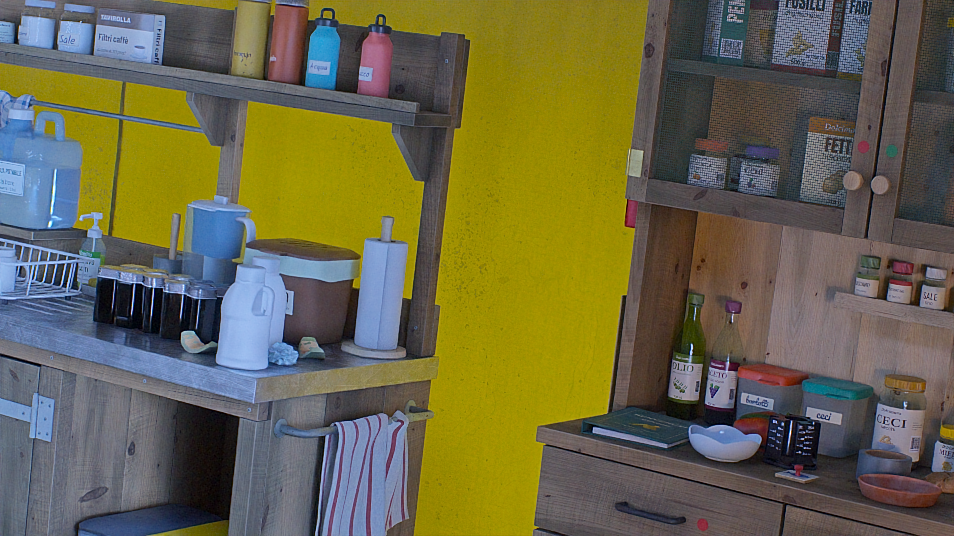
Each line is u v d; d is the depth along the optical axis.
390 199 4.751
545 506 3.953
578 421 4.037
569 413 4.505
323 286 4.526
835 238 4.075
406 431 4.465
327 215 4.852
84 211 5.288
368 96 4.453
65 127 5.314
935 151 3.712
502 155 4.582
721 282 4.216
